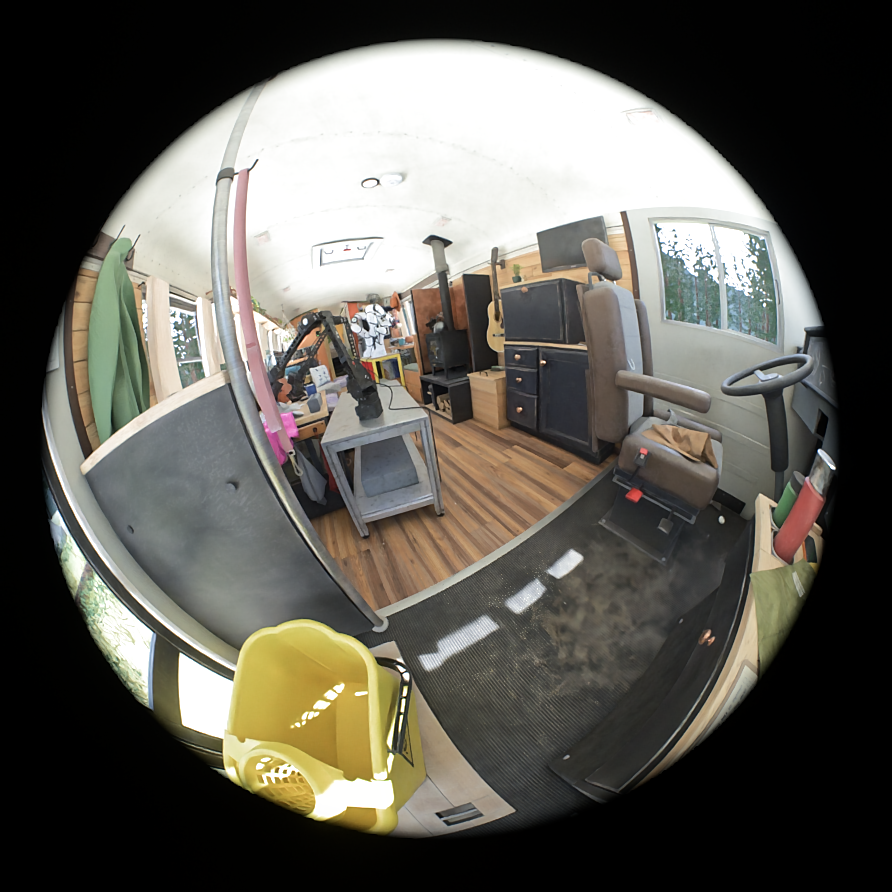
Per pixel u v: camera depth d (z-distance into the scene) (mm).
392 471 1169
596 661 416
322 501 1249
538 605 671
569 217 963
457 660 542
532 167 659
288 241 1184
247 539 375
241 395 301
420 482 1226
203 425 279
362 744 253
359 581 864
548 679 419
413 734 271
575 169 558
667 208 411
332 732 267
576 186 692
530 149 512
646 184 382
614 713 214
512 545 945
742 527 488
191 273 616
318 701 327
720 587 213
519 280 1449
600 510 1001
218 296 223
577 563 784
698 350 683
